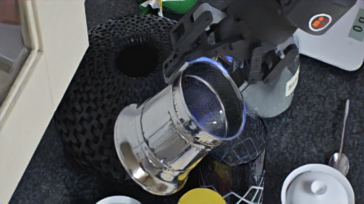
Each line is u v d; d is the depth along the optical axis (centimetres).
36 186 145.8
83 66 140.0
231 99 116.2
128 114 118.1
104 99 136.4
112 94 136.3
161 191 117.3
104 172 137.6
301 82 155.8
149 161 115.0
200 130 109.5
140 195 144.7
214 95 117.3
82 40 84.5
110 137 135.4
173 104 111.2
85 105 137.1
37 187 145.7
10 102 74.1
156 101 114.1
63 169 147.4
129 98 135.8
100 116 136.1
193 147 112.2
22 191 145.3
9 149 75.2
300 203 137.3
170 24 144.8
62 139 140.3
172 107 111.2
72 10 80.5
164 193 117.8
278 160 147.8
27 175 146.9
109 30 143.6
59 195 144.9
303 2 99.8
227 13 107.5
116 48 139.5
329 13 100.4
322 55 156.4
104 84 137.0
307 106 153.2
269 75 115.2
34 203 144.2
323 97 154.1
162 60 138.2
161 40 140.6
